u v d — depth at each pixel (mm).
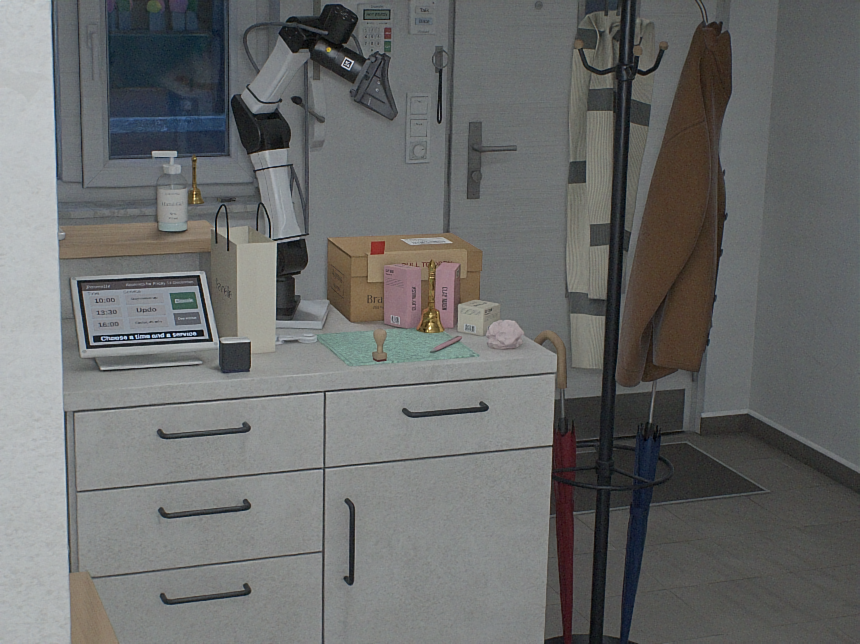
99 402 2898
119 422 2921
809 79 5314
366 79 3195
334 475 3094
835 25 5160
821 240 5306
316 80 4936
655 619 4205
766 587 4426
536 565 3298
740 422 5785
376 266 3405
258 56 5012
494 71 5189
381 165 5097
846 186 5158
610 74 3595
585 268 3655
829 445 5336
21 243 1353
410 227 5180
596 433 5633
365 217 5119
